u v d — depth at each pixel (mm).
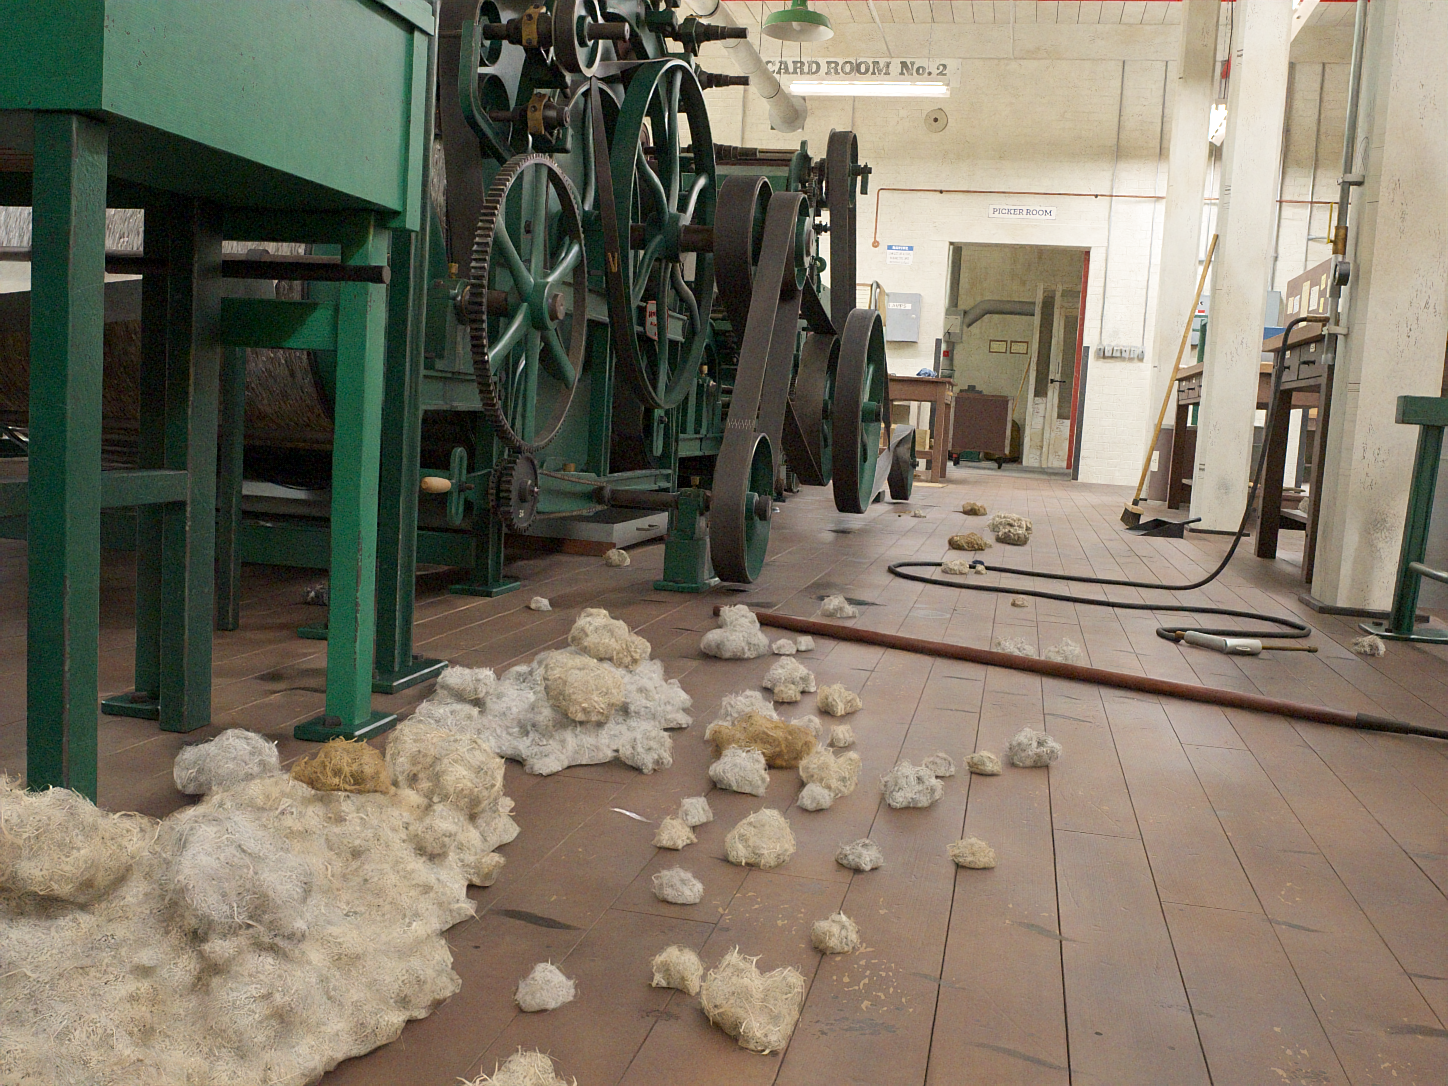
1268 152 6318
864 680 2327
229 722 1769
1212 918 1267
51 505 1169
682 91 3850
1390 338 3576
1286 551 5739
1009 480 11576
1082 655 2729
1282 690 2473
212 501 1713
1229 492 6493
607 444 3863
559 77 3034
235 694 1929
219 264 1684
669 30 3873
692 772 1671
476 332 2471
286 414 2664
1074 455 12239
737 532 3191
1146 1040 1001
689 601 3146
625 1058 927
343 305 1681
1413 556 3274
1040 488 10390
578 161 3917
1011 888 1320
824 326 5163
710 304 4186
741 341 3922
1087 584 4012
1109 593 3818
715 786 1617
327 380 2607
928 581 3789
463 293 2748
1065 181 12053
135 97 1160
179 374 1652
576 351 3022
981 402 14299
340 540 1710
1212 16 9036
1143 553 5192
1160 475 8880
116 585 2847
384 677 2024
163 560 1680
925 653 2638
